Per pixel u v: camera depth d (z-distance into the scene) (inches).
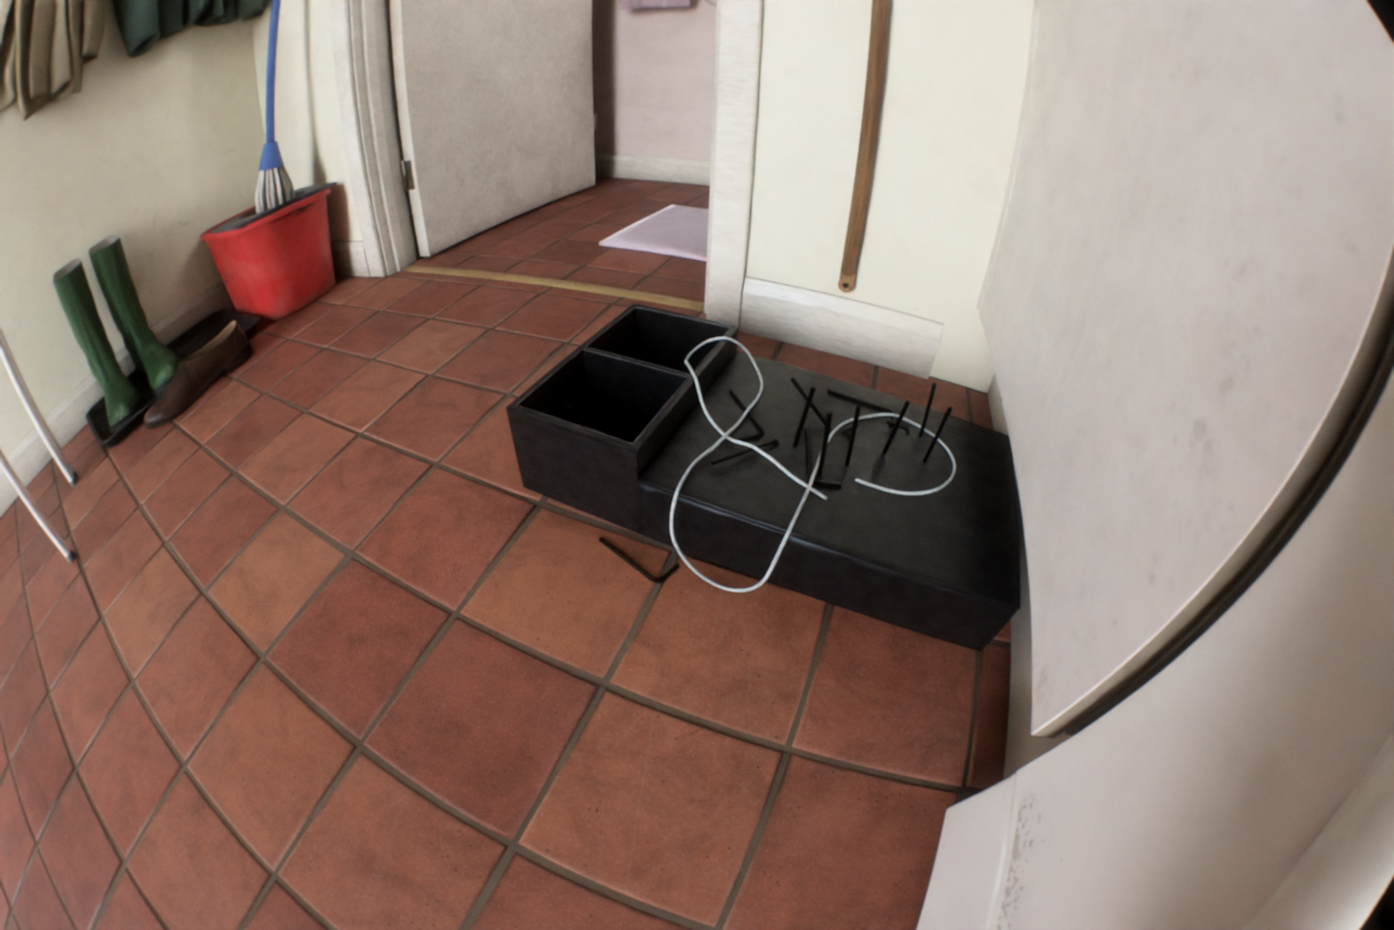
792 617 17.62
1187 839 2.91
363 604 17.19
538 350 31.05
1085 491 9.88
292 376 29.77
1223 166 4.32
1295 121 2.00
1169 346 6.85
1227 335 4.90
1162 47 5.14
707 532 18.25
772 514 16.97
